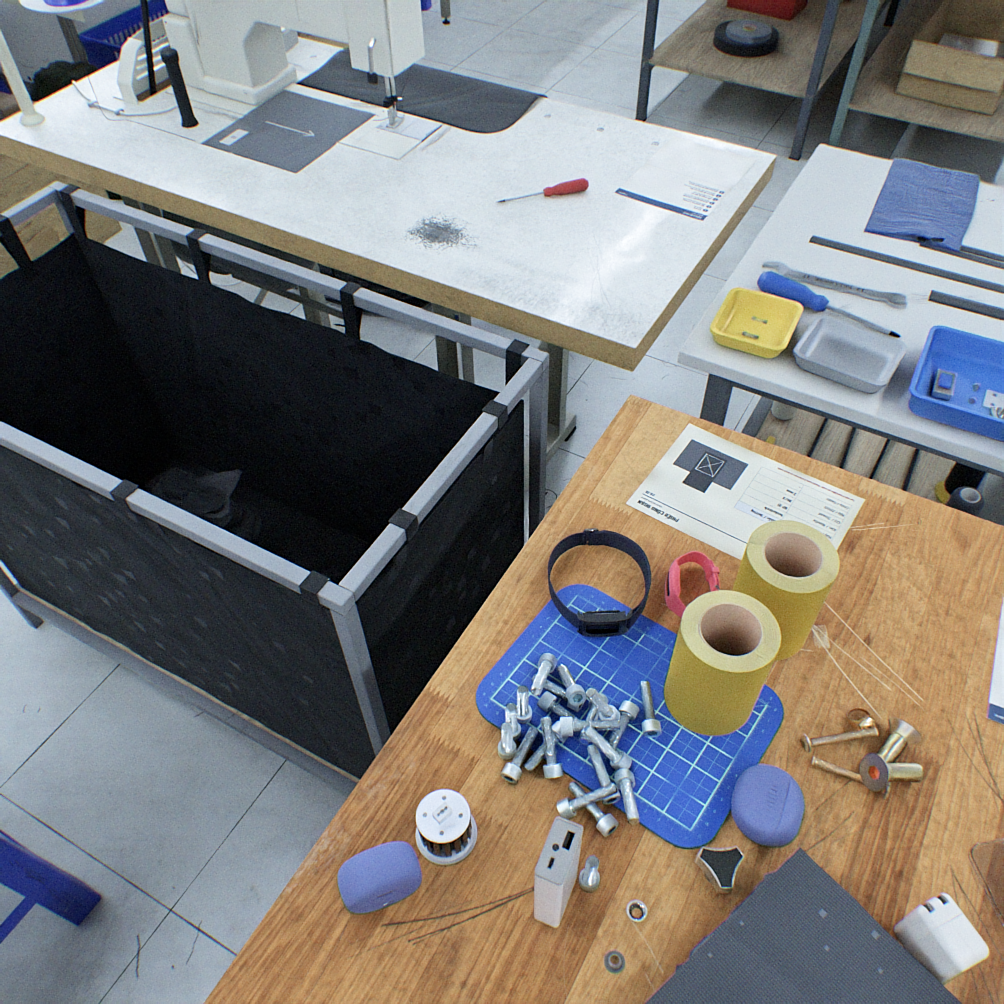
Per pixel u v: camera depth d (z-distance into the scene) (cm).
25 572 157.0
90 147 146.5
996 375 107.8
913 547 91.3
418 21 137.5
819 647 83.7
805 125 279.4
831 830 72.6
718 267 250.7
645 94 298.4
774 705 79.5
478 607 136.1
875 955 63.3
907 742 75.7
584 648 83.5
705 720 75.6
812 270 122.7
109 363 164.3
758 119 306.8
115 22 293.9
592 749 75.6
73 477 102.6
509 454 122.9
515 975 65.8
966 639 84.2
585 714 79.1
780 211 132.4
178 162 143.1
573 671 81.9
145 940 137.4
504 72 332.0
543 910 65.5
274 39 153.5
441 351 144.6
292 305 241.0
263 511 178.1
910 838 72.1
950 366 108.9
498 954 66.7
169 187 138.2
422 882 70.2
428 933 67.7
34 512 128.8
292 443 160.2
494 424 107.3
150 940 137.4
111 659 169.9
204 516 147.7
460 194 136.2
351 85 159.8
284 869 144.2
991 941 67.1
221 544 94.8
